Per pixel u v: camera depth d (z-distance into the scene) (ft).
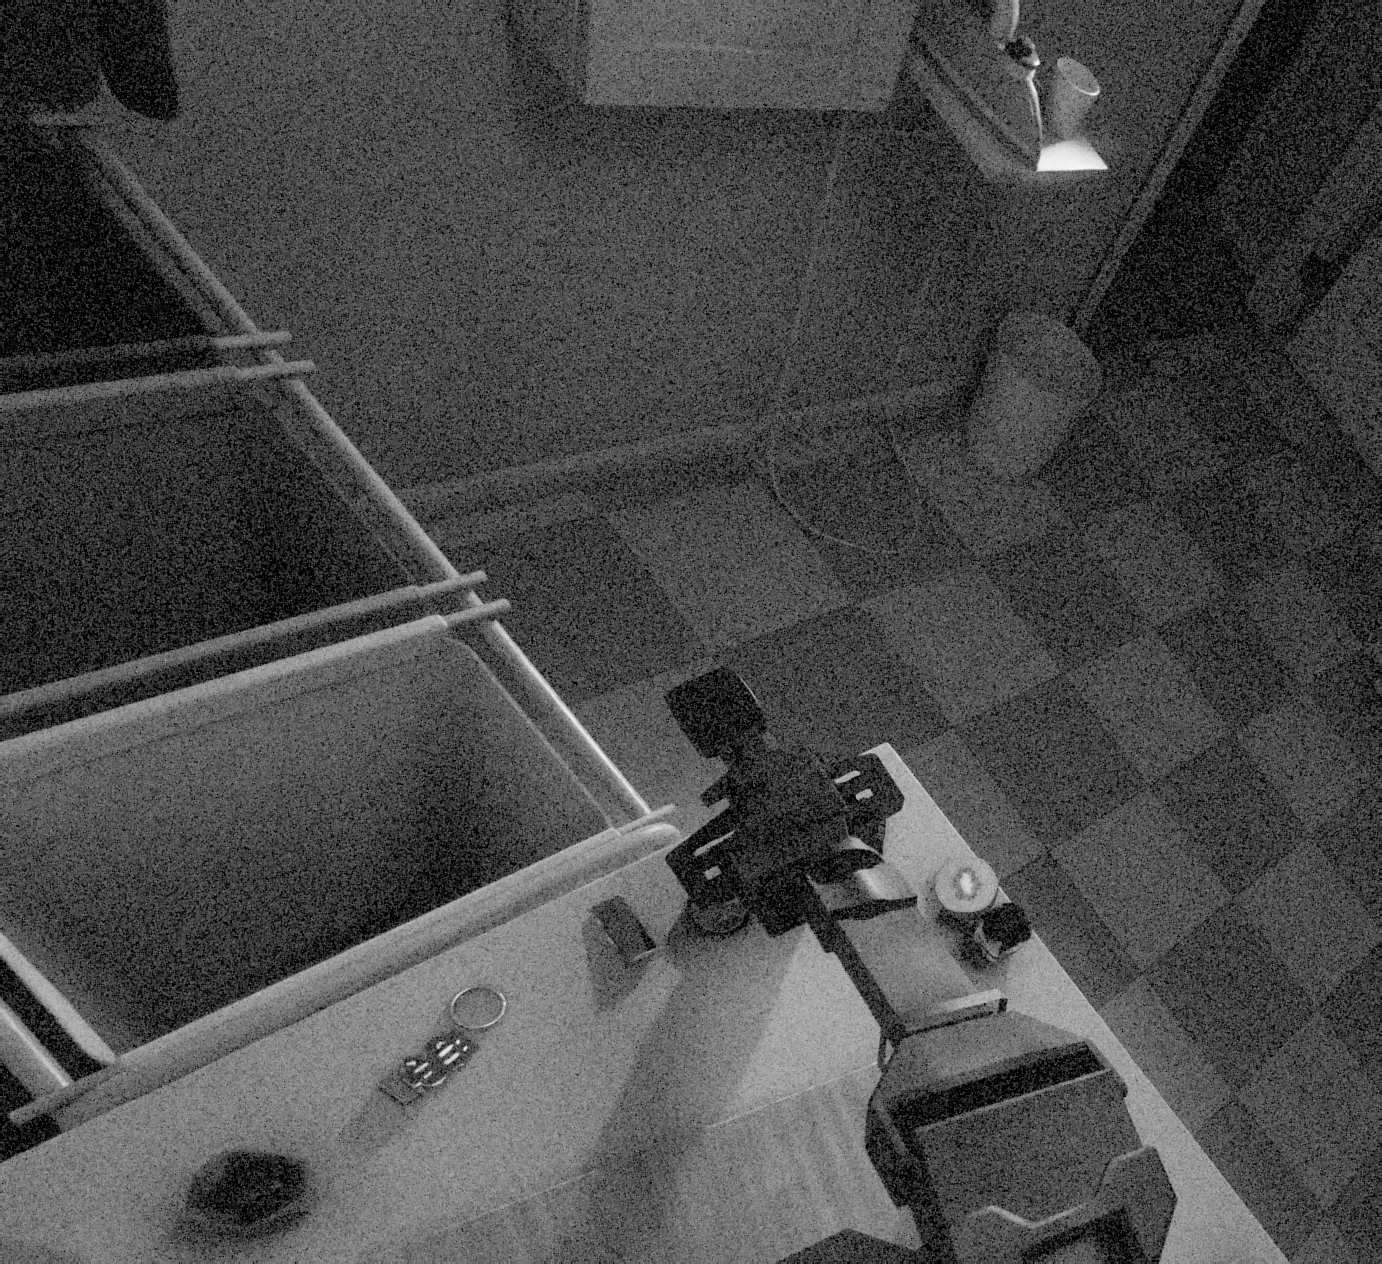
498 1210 2.145
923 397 7.415
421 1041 2.215
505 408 5.161
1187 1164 3.111
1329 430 10.500
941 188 5.806
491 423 5.184
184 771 2.799
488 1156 2.204
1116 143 6.453
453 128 3.891
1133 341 9.268
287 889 3.591
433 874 4.192
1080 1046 1.543
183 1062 2.242
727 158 4.759
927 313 6.687
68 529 2.985
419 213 4.078
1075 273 7.389
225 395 2.938
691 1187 2.349
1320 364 10.340
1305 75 9.494
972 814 6.547
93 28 2.030
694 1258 2.301
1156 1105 3.129
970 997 1.563
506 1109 2.251
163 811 2.873
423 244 4.193
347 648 2.809
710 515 6.336
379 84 3.614
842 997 2.737
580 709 5.489
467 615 3.017
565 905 2.462
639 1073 2.415
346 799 3.385
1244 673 8.432
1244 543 9.066
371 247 4.071
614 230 4.700
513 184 4.221
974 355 7.452
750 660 6.119
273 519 3.374
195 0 3.118
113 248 3.070
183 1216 1.925
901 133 4.761
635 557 5.978
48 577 3.064
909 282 6.314
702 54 3.776
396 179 3.916
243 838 3.201
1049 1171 1.358
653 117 4.361
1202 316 10.028
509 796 3.480
